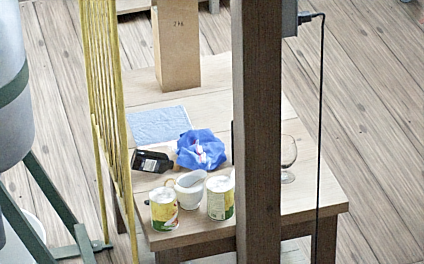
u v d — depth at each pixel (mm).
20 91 3066
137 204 3190
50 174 4362
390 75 4882
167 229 3080
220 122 3515
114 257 3954
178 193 3118
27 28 5316
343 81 4852
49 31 5286
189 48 3594
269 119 2806
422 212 4106
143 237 3740
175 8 3501
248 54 2684
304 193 3210
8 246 3704
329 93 4778
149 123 3513
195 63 3631
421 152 4412
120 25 5308
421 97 4733
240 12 2625
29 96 3163
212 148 3365
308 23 5273
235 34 2710
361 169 4332
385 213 4108
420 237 3991
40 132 4600
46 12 5440
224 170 3311
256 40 2668
